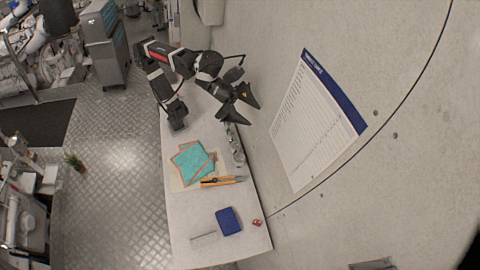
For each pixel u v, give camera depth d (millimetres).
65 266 900
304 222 378
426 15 89
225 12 879
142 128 1997
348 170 257
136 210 1393
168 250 1175
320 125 337
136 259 1093
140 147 1834
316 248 310
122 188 1521
